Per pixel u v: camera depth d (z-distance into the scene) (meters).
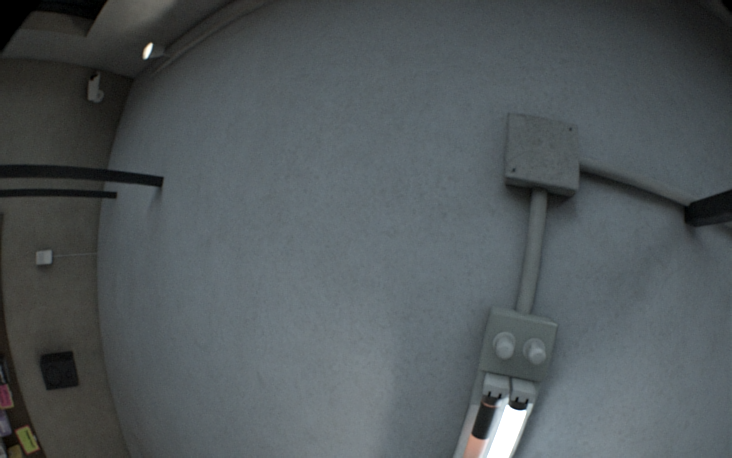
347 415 0.494
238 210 0.541
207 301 0.606
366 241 0.445
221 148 0.553
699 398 0.252
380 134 0.417
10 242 0.468
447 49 0.355
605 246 0.317
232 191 0.545
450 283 0.406
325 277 0.478
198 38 0.572
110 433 1.112
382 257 0.439
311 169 0.468
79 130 0.683
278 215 0.503
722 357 0.228
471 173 0.376
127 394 0.983
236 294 0.564
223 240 0.566
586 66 0.274
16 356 0.534
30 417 0.564
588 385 0.342
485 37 0.327
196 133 0.591
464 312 0.403
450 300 0.408
